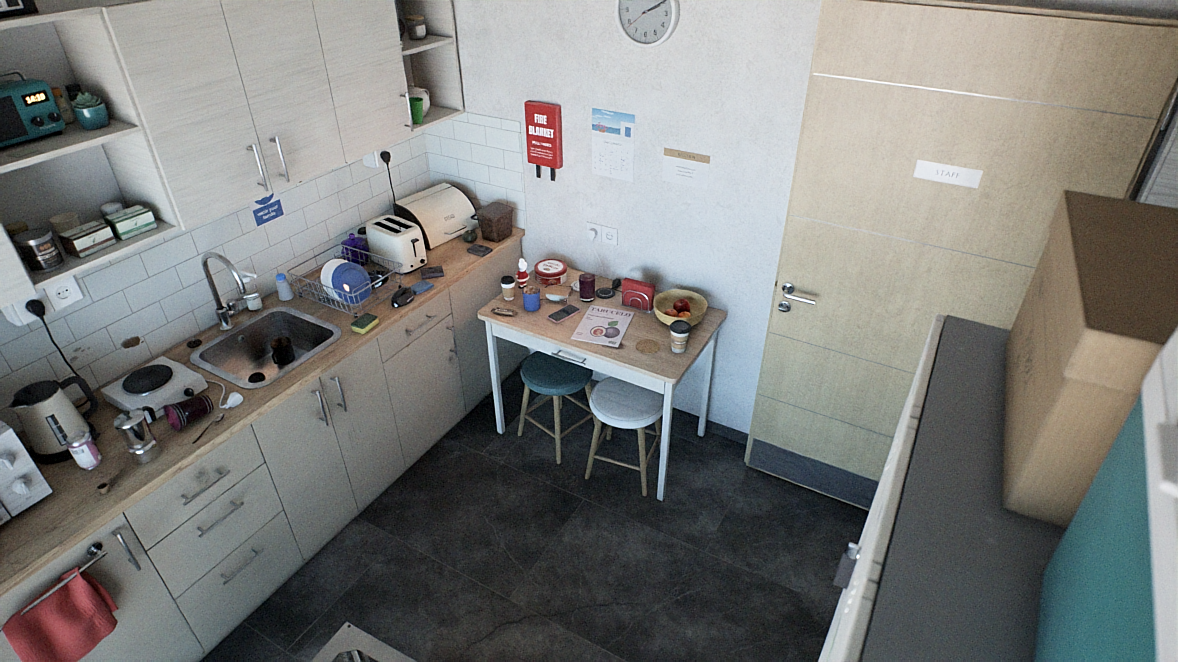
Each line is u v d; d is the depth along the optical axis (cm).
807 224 254.0
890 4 205.8
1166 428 46.6
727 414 340.3
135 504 201.3
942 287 240.3
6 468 181.3
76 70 202.6
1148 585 42.5
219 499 227.9
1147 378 56.8
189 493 216.9
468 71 315.9
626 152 295.0
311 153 254.0
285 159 244.9
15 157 178.1
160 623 220.3
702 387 339.7
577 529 298.7
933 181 224.6
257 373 261.5
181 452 212.0
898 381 267.0
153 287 246.5
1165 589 39.5
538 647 252.8
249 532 243.4
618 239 320.6
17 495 187.6
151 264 243.5
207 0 205.0
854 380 276.8
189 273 257.3
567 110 299.7
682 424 355.6
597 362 287.8
